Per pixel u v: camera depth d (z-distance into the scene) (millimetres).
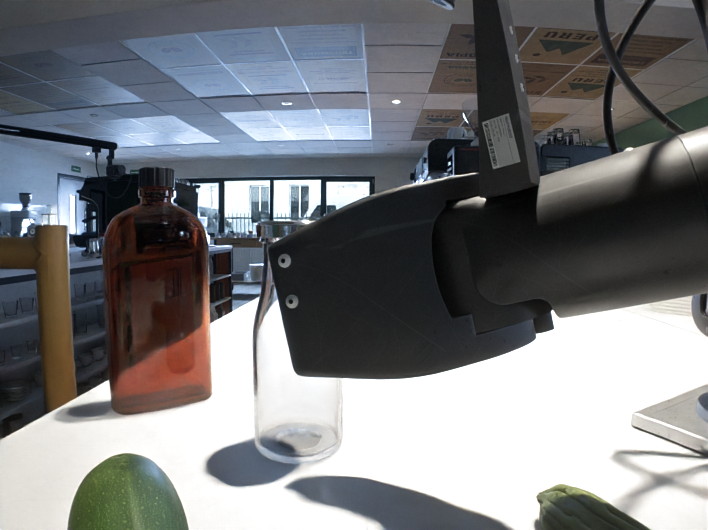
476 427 352
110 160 2384
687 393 367
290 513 239
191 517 231
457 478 276
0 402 1679
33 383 2038
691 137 148
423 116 5535
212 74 3992
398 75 4017
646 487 248
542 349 590
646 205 147
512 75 167
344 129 6359
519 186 174
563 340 637
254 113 5448
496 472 281
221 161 8992
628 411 367
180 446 314
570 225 164
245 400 411
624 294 162
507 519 229
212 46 3344
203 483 267
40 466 270
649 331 679
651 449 295
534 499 247
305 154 8453
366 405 404
